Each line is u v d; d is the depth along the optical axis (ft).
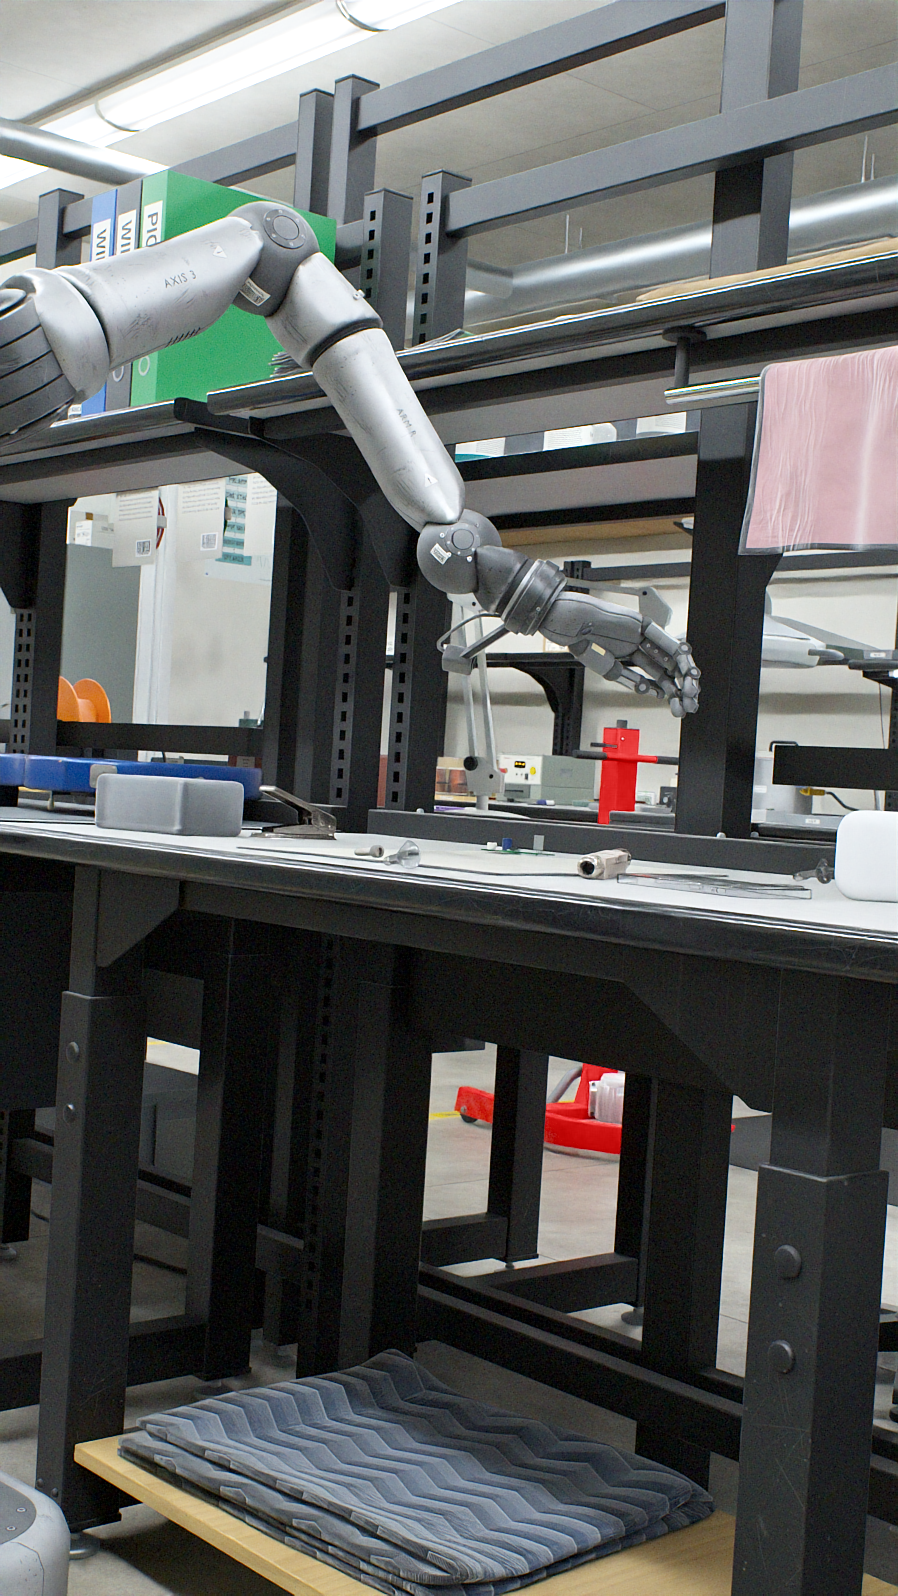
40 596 10.307
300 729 8.848
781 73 6.874
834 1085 4.175
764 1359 4.264
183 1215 9.100
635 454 7.513
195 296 4.872
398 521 7.858
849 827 4.915
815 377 5.155
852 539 5.080
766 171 6.851
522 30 16.890
